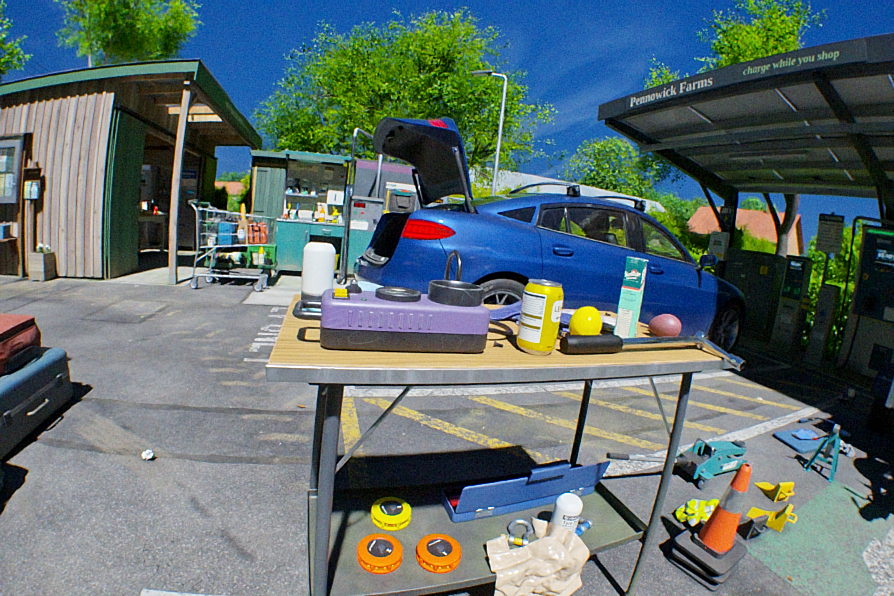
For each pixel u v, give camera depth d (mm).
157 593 695
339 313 510
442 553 761
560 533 826
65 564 638
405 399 2163
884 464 1493
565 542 810
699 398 2597
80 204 3627
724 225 6020
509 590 729
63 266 3681
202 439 1427
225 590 783
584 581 984
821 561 910
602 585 966
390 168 6767
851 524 1063
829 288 3850
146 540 847
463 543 839
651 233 13868
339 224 5953
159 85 4280
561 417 2142
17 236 3322
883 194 3020
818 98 2616
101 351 2009
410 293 608
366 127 12319
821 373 3596
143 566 757
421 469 1517
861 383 3265
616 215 3884
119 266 4229
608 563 1057
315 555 566
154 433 1372
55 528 728
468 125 13297
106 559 723
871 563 813
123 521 878
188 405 1664
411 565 752
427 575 729
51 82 3012
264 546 973
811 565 906
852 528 1037
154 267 5273
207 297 3865
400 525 861
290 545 1002
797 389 2942
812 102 2732
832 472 1431
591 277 2912
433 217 2557
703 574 932
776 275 5000
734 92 3096
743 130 4010
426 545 779
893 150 2593
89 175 3599
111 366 1851
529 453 1726
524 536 857
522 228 2754
